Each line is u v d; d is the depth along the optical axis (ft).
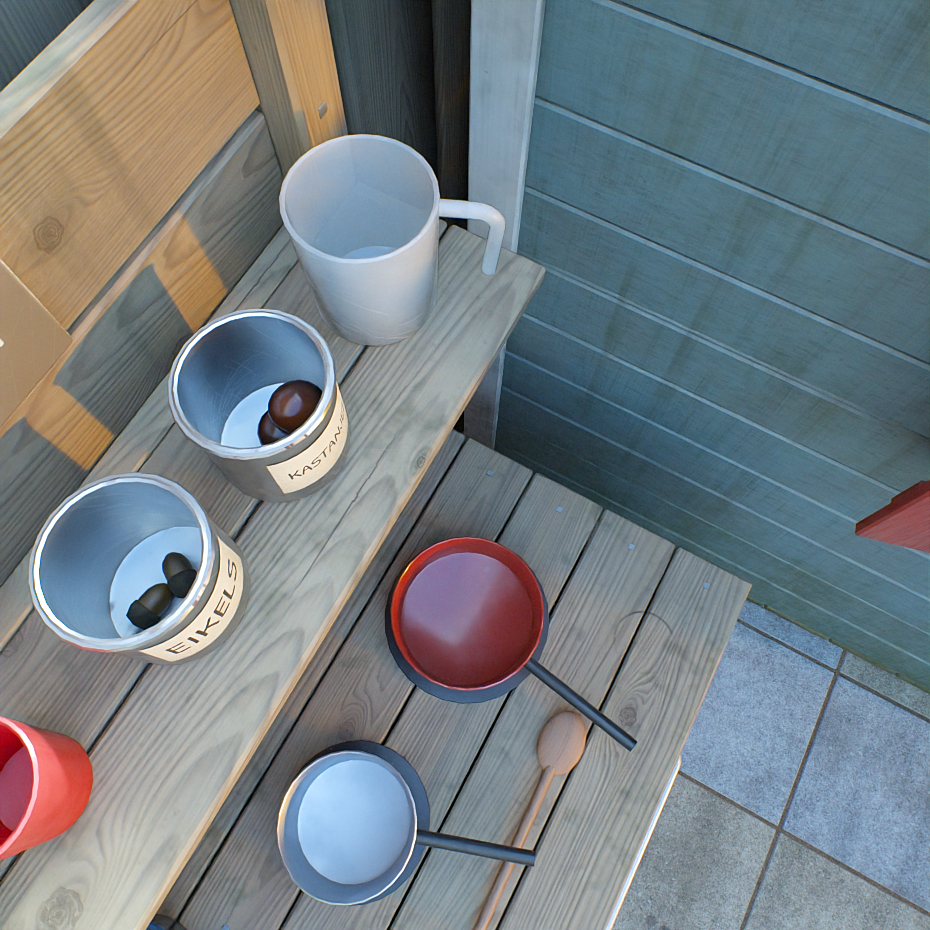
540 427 4.090
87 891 1.303
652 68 1.931
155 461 1.584
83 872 1.314
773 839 4.341
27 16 1.374
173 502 1.360
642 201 2.334
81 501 1.267
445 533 2.879
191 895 2.482
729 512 3.808
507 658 2.695
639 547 2.864
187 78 1.311
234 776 1.377
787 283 2.317
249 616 1.471
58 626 1.181
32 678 1.428
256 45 1.389
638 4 1.804
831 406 2.707
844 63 1.679
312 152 1.612
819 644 4.725
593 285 2.813
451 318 1.709
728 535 4.051
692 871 4.277
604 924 2.424
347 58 2.362
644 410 3.385
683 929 4.176
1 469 1.349
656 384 3.156
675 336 2.821
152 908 1.301
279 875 2.469
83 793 1.310
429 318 1.709
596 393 3.473
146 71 1.223
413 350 1.680
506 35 2.008
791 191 2.031
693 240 2.364
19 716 1.404
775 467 3.234
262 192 1.670
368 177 2.862
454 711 2.652
